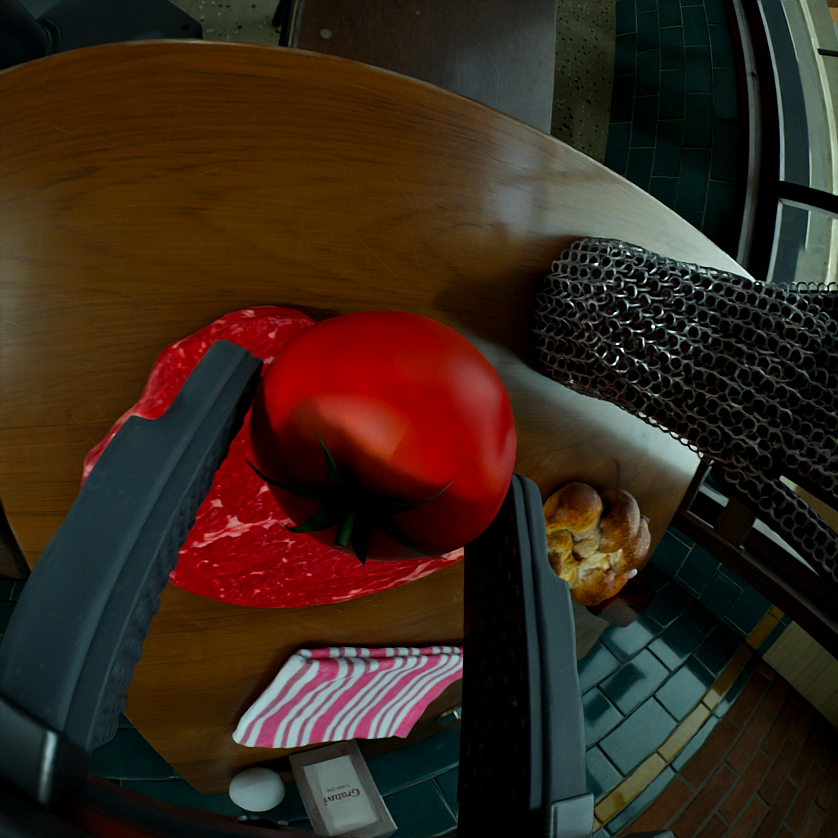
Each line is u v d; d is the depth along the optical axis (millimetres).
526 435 285
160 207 131
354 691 330
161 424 53
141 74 100
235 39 554
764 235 706
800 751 324
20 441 137
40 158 95
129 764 365
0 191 90
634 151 955
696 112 721
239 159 137
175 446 52
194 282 151
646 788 411
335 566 235
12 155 86
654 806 369
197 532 182
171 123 117
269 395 67
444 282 204
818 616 518
